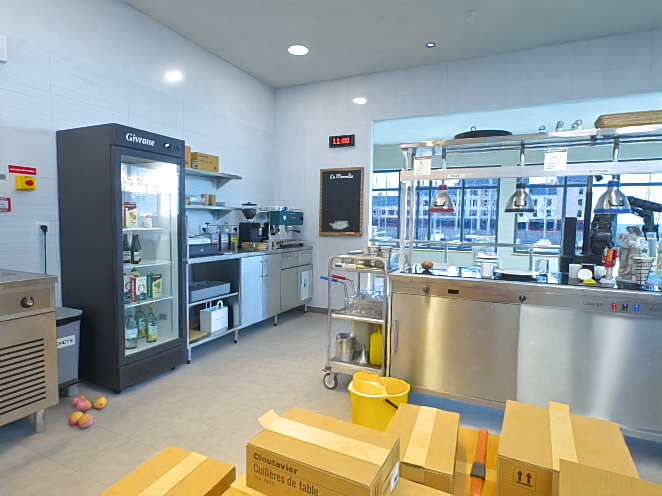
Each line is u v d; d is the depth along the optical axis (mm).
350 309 2633
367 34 3607
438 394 2349
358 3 3097
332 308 4956
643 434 1920
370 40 3726
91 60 2924
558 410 1036
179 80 3692
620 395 1959
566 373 2057
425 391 2383
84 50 2874
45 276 2070
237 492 673
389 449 666
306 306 5026
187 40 3758
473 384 2244
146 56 3353
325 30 3545
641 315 1882
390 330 2443
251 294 3852
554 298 2038
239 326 3733
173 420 2306
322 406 2511
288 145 5095
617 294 1916
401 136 7870
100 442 2068
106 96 3041
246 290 3776
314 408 2483
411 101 4370
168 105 3585
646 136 2072
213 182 4169
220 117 4221
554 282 2130
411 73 4351
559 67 3740
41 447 2015
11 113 2474
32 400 2042
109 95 3062
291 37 3692
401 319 2407
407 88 4380
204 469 870
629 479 650
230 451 2007
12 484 1733
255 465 675
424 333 2350
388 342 2451
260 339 3897
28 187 2532
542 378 2107
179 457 912
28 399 2025
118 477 1792
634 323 1917
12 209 2503
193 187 3911
